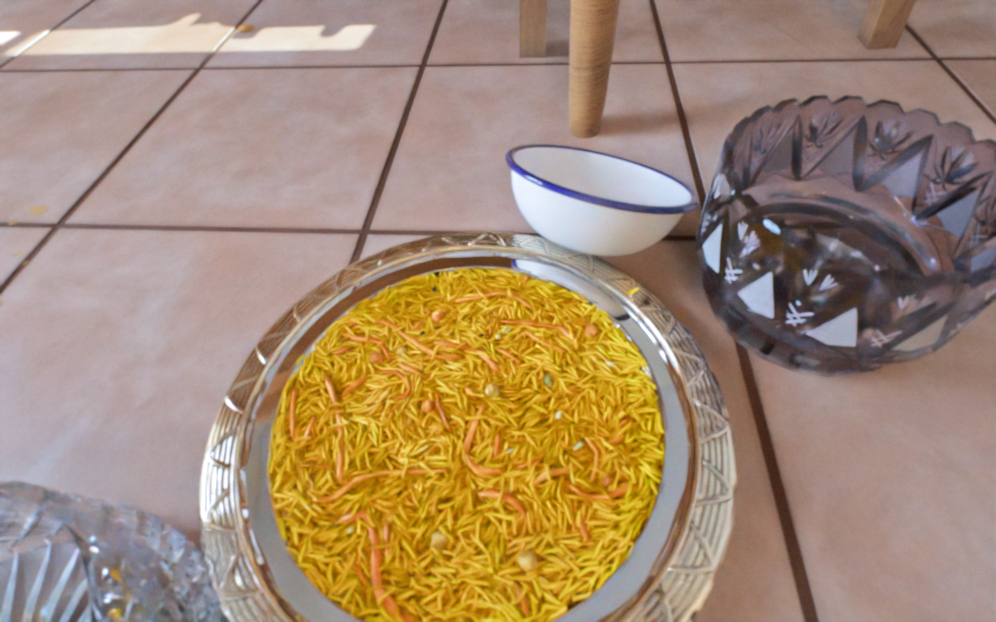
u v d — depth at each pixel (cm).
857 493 32.5
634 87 64.6
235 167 58.6
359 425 35.0
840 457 34.0
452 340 38.9
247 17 85.8
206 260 49.2
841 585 29.4
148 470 36.1
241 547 29.6
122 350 43.0
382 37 77.6
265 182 56.5
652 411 34.5
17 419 39.3
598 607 27.2
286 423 35.5
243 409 35.3
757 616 28.7
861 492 32.5
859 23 71.9
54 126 66.6
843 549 30.6
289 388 36.9
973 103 58.4
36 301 47.1
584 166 50.5
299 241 50.2
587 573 28.7
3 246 52.2
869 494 32.4
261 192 55.4
